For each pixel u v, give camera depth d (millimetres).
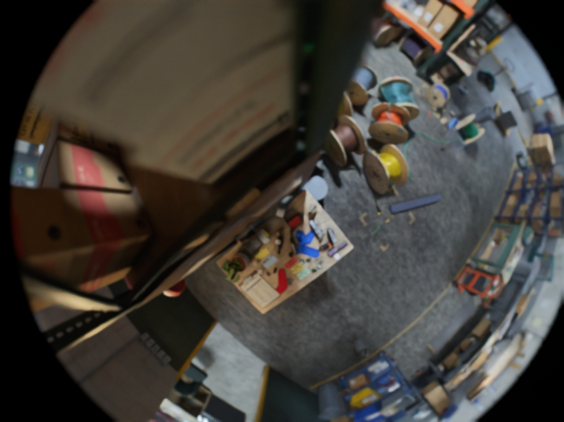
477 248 2271
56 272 151
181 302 1954
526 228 1385
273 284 1403
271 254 1409
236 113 314
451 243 2278
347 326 2249
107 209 381
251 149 514
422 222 2290
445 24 1120
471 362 1351
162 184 559
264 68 246
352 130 1898
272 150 561
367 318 2252
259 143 515
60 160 224
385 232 2287
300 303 2263
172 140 248
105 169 440
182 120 229
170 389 808
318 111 264
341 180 2308
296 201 1422
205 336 1825
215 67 183
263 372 2065
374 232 2287
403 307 2253
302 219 1418
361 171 2312
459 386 1282
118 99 110
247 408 2174
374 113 2139
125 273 529
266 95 323
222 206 459
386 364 2047
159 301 1632
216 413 1722
